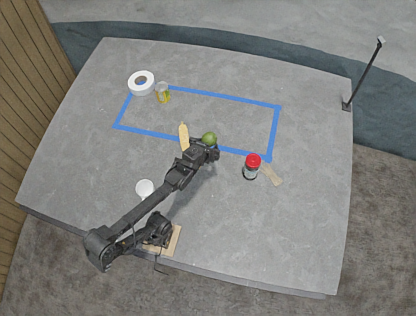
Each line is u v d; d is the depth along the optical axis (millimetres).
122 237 1294
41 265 2004
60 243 2085
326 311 1795
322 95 1595
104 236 770
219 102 1591
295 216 1305
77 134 1546
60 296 1899
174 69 1712
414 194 2125
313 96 1593
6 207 1908
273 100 1586
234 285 1928
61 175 1441
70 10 1753
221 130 1513
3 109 1697
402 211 2070
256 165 1251
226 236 1282
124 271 1991
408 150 2163
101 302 1889
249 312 1838
